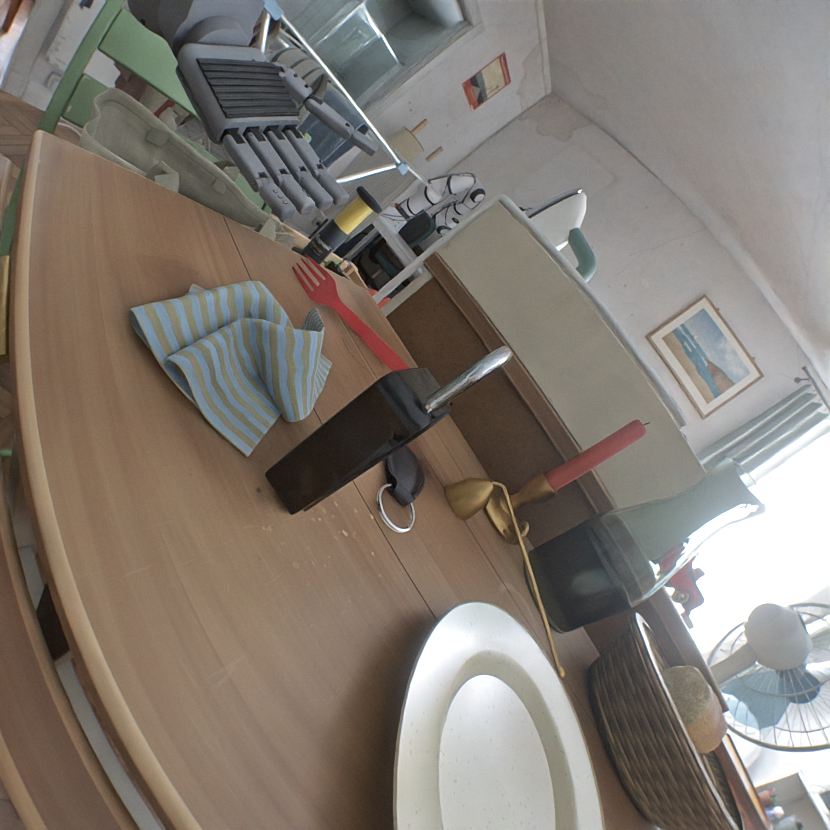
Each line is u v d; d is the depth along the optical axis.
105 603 0.065
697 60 1.089
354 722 0.095
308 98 0.257
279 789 0.064
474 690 0.144
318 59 0.501
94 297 0.109
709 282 1.962
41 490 0.066
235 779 0.059
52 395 0.080
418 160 2.489
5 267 0.096
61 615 0.061
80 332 0.098
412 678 0.108
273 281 0.250
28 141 0.786
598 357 0.380
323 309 0.298
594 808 0.125
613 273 2.245
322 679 0.099
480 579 0.232
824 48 0.599
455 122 2.287
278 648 0.095
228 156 2.469
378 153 1.135
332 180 0.256
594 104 2.035
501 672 0.166
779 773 1.121
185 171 0.386
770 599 1.757
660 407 0.351
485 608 0.180
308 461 0.123
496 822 0.095
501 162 2.561
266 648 0.092
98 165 0.144
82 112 0.303
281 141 0.231
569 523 0.399
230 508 0.115
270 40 0.461
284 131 0.243
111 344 0.107
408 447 0.264
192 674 0.071
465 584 0.212
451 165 2.711
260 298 0.160
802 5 0.556
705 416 1.982
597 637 0.378
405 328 0.491
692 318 2.013
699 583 1.907
